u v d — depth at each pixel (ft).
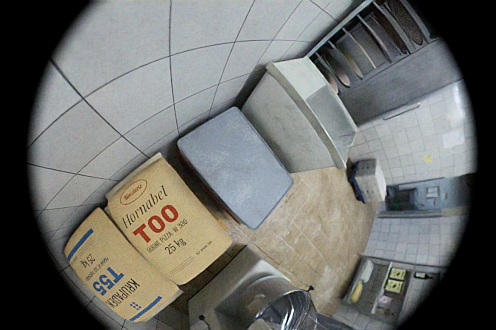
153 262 1.231
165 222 1.426
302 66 2.099
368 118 3.153
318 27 1.509
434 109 2.251
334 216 4.902
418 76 1.501
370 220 6.711
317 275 3.880
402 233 4.638
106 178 1.203
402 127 3.650
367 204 6.754
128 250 1.183
